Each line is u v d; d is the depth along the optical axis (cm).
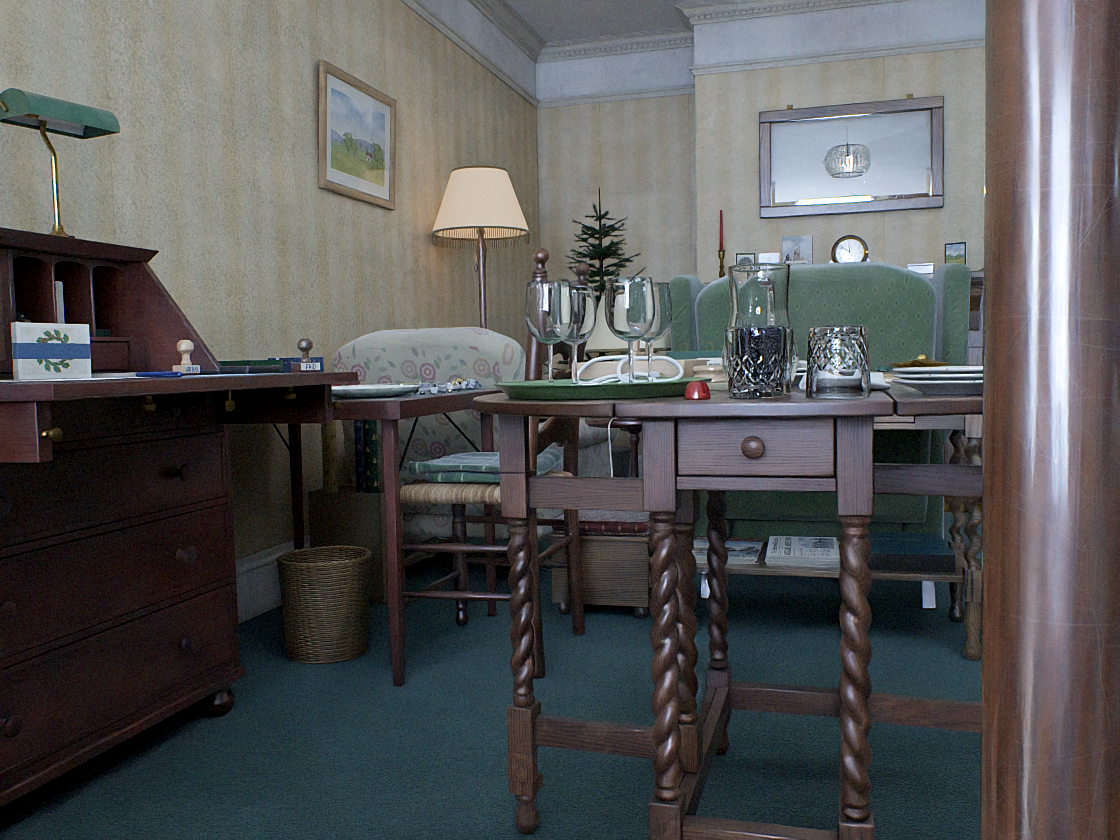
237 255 300.0
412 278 421.5
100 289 223.2
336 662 255.4
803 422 125.0
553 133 591.2
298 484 313.1
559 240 594.7
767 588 326.1
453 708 220.1
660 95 571.4
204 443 210.0
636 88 575.7
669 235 576.3
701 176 533.4
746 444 124.1
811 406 117.1
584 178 587.9
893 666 242.5
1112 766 28.4
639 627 282.6
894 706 164.5
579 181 588.8
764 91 521.3
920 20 498.1
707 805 169.8
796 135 517.1
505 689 232.0
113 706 183.7
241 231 302.0
